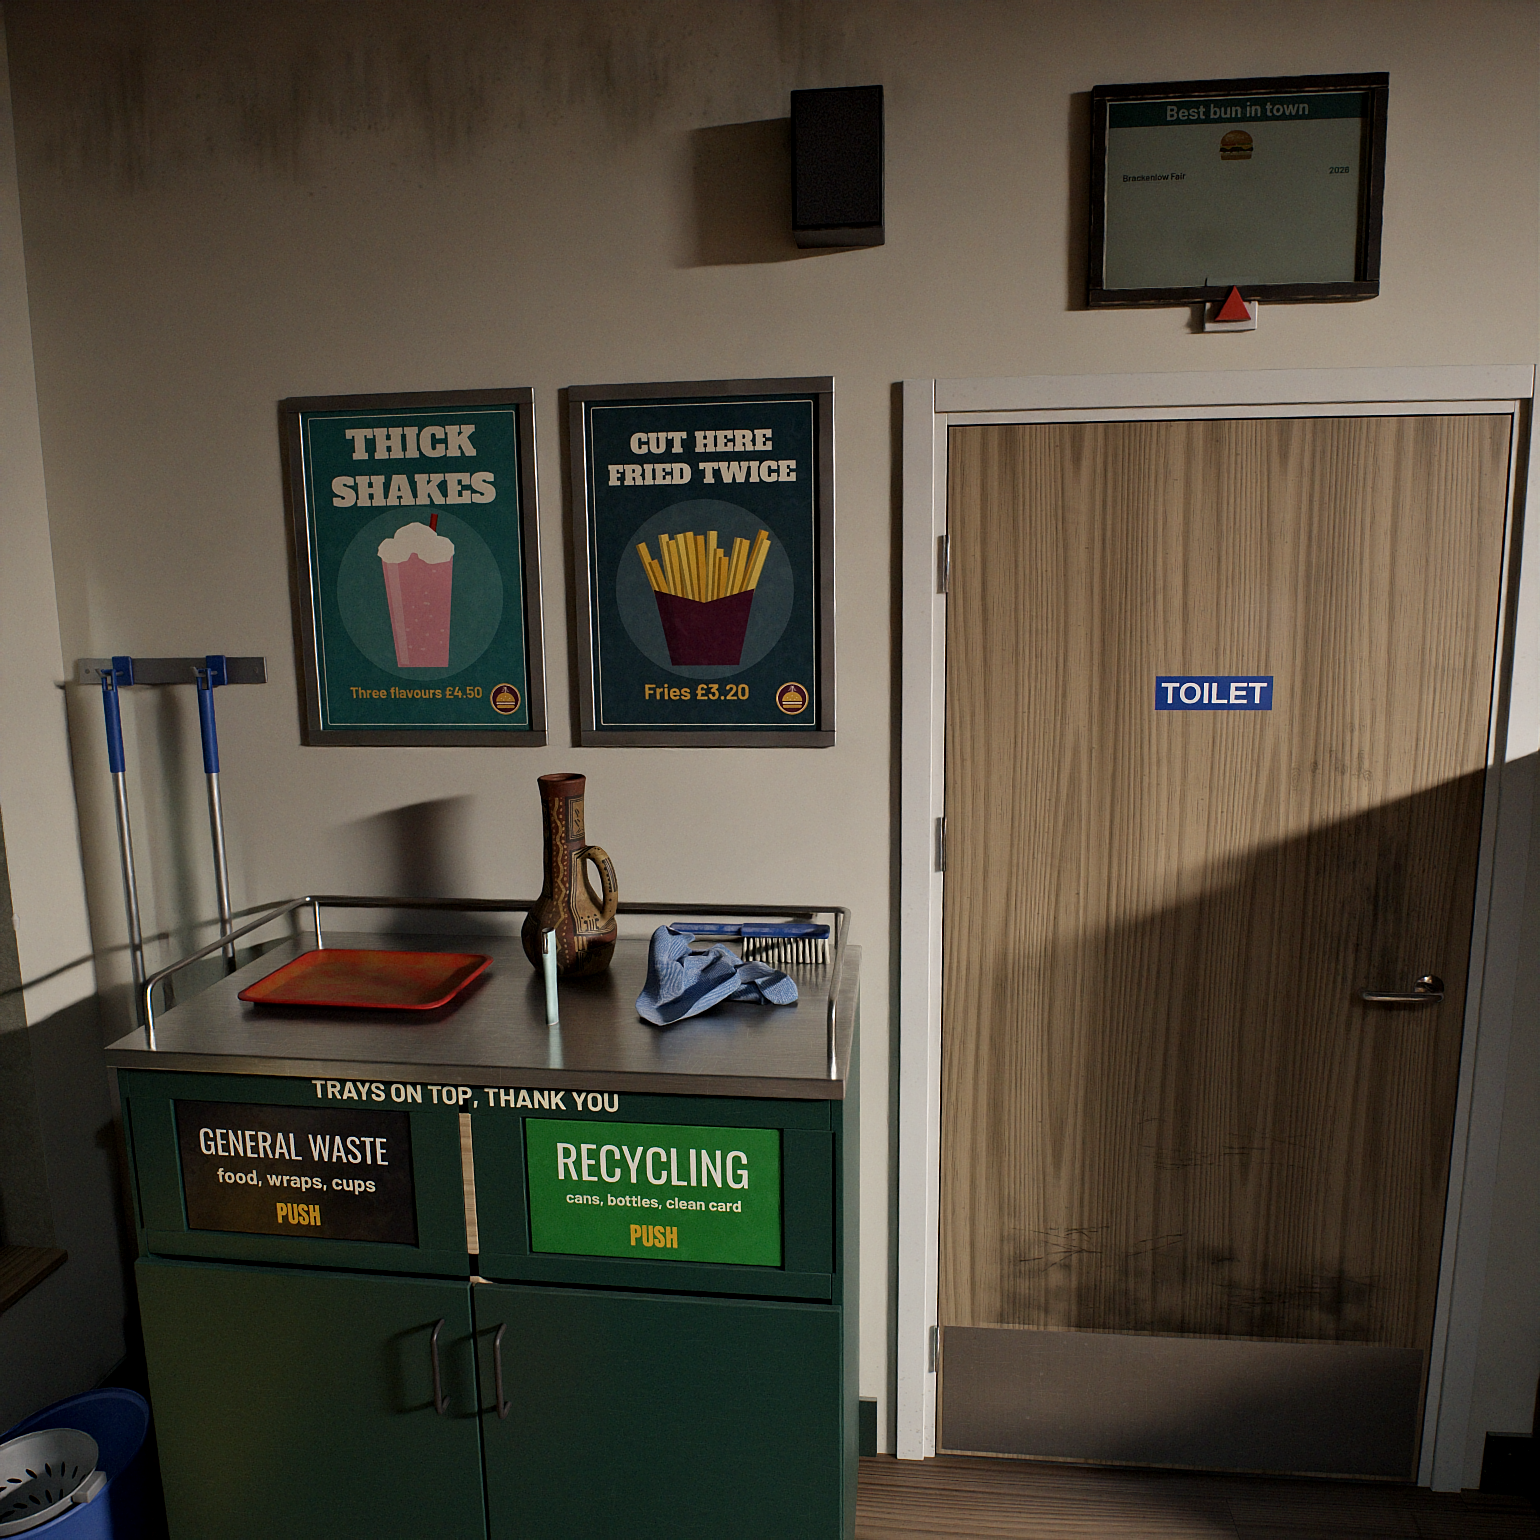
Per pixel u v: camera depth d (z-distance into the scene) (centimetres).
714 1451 167.9
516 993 191.4
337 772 222.5
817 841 213.3
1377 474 192.0
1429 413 189.4
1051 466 198.1
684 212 198.8
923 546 201.4
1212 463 194.9
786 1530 168.5
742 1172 162.8
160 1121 172.5
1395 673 196.6
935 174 193.0
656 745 212.8
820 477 201.7
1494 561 191.9
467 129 200.9
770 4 191.9
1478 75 180.8
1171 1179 215.2
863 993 216.8
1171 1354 220.5
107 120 208.2
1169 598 199.2
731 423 202.6
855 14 190.6
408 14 199.1
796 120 183.8
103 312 213.9
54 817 224.0
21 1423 204.3
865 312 197.8
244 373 212.5
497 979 198.3
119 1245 242.4
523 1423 171.0
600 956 199.0
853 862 213.1
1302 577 196.0
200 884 229.8
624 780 215.9
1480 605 193.2
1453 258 185.4
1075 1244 219.5
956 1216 221.5
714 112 195.6
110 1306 239.4
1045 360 195.5
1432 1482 217.2
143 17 204.5
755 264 198.8
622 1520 171.6
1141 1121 214.2
